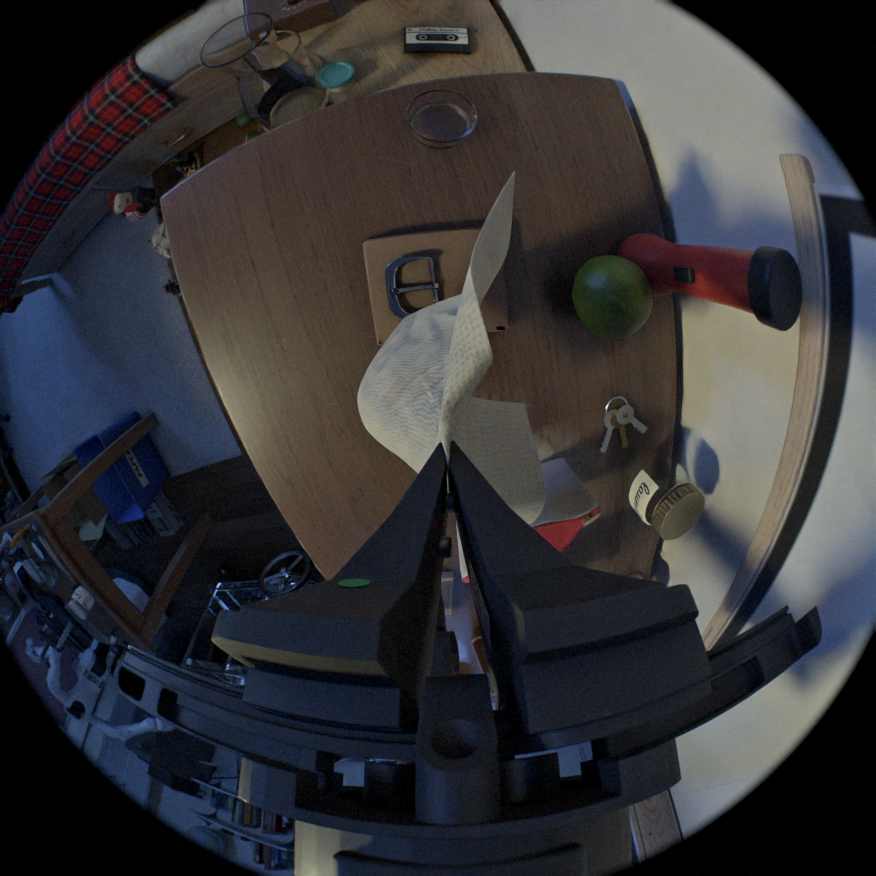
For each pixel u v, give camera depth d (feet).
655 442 1.193
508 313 0.968
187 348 3.558
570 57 0.770
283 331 0.947
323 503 1.212
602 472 1.231
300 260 0.863
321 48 0.892
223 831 2.162
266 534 4.867
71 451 3.996
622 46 0.494
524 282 0.930
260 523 4.769
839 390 0.367
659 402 1.119
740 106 0.302
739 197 0.518
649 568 1.548
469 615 1.557
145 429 3.633
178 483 4.407
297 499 1.200
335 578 0.205
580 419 1.128
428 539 0.245
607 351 1.029
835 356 0.361
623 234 0.864
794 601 0.509
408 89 0.651
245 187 0.742
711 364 0.943
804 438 0.501
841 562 0.342
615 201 0.818
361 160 0.751
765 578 0.675
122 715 4.580
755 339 0.686
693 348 1.026
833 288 0.310
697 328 0.966
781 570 0.599
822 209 0.244
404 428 0.501
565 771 4.006
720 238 0.678
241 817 2.757
